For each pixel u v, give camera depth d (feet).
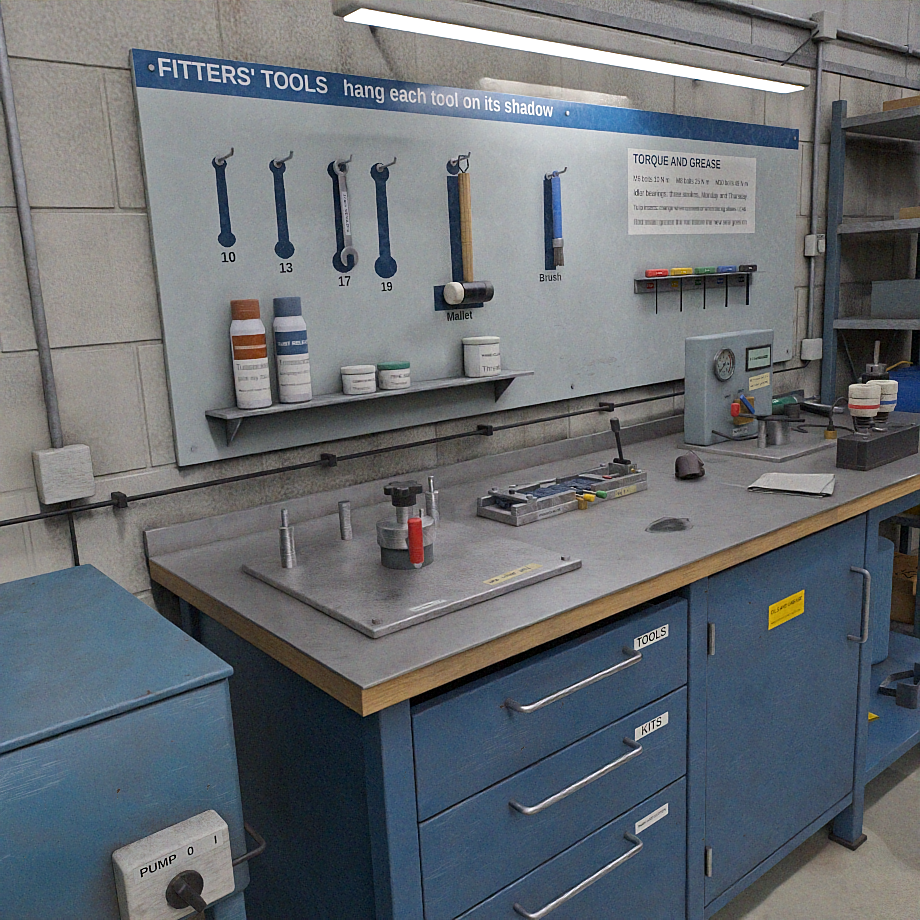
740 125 8.530
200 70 5.171
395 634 4.004
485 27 5.569
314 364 5.909
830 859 6.737
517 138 6.772
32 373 4.876
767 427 7.591
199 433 5.461
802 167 9.438
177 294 5.259
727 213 8.583
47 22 4.696
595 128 7.290
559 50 6.126
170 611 5.571
